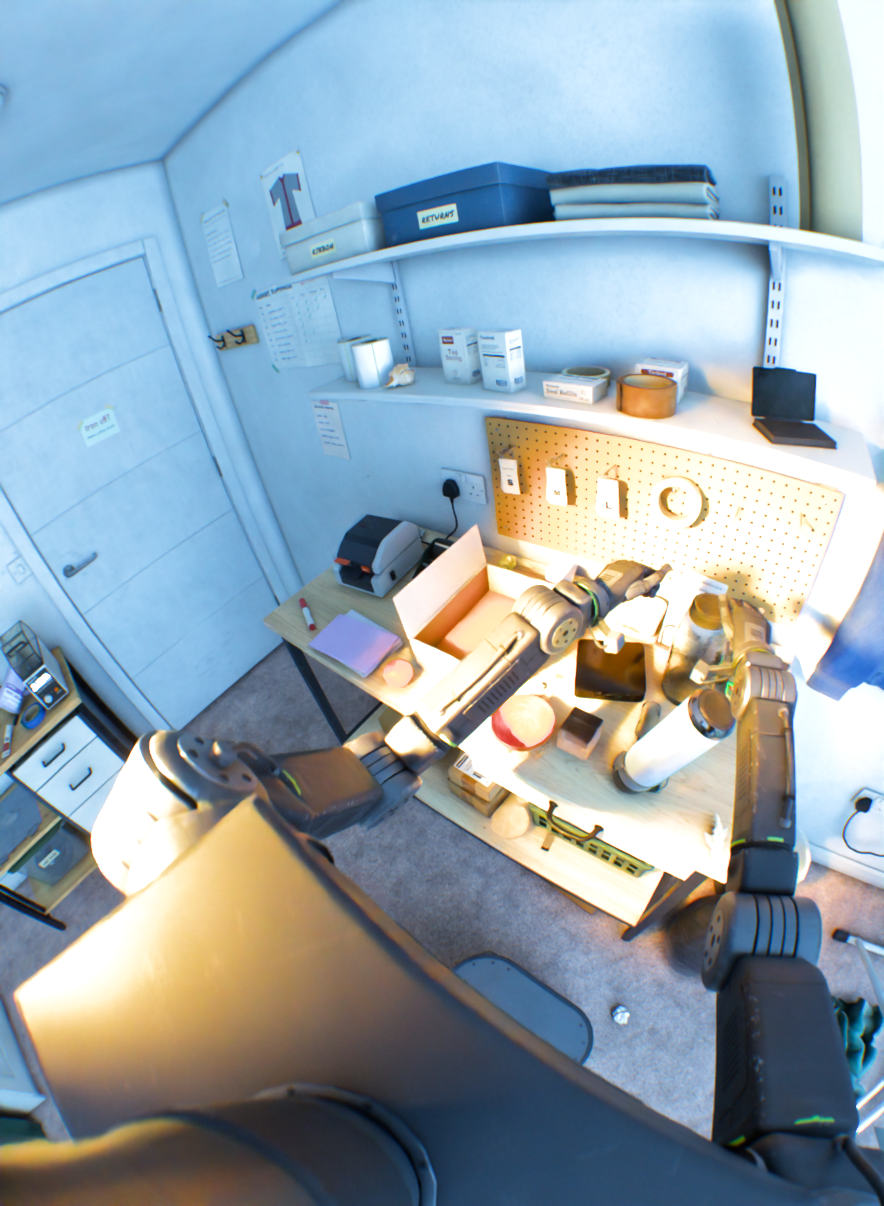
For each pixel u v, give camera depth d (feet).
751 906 0.909
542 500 3.655
